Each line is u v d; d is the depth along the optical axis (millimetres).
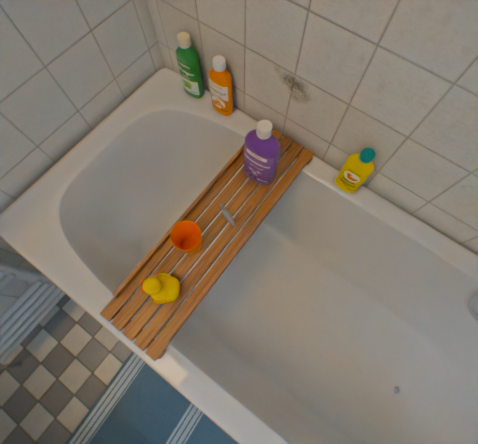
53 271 776
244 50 744
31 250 794
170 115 974
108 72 855
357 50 567
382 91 602
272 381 1076
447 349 1097
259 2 614
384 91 600
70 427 1149
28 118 742
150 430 1145
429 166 677
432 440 1019
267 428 668
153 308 725
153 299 732
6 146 738
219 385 700
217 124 947
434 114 573
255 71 779
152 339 706
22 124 739
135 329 709
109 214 1054
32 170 836
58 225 820
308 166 888
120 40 828
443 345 1102
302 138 878
